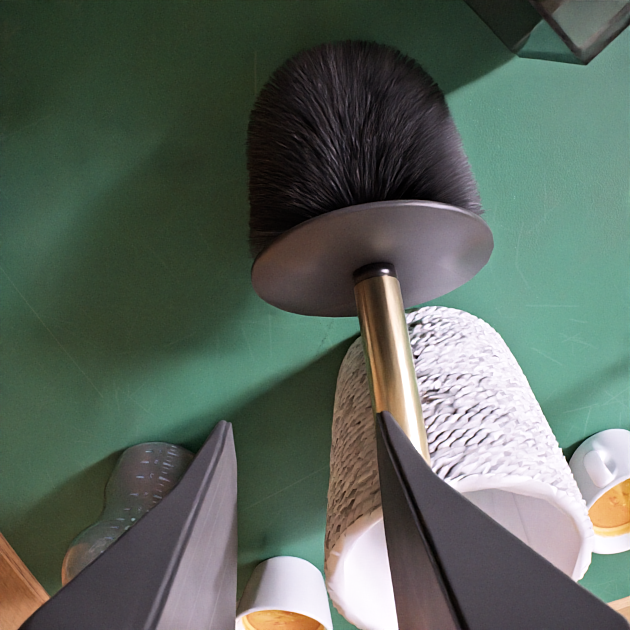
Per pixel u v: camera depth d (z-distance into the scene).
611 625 0.057
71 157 0.251
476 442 0.179
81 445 0.326
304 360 0.292
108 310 0.285
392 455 0.106
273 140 0.176
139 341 0.292
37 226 0.267
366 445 0.201
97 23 0.224
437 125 0.179
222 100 0.239
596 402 0.297
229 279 0.275
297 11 0.221
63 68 0.233
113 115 0.243
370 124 0.176
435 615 0.074
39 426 0.322
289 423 0.310
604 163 0.241
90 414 0.315
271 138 0.178
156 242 0.268
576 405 0.298
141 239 0.268
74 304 0.285
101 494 0.344
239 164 0.251
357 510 0.178
